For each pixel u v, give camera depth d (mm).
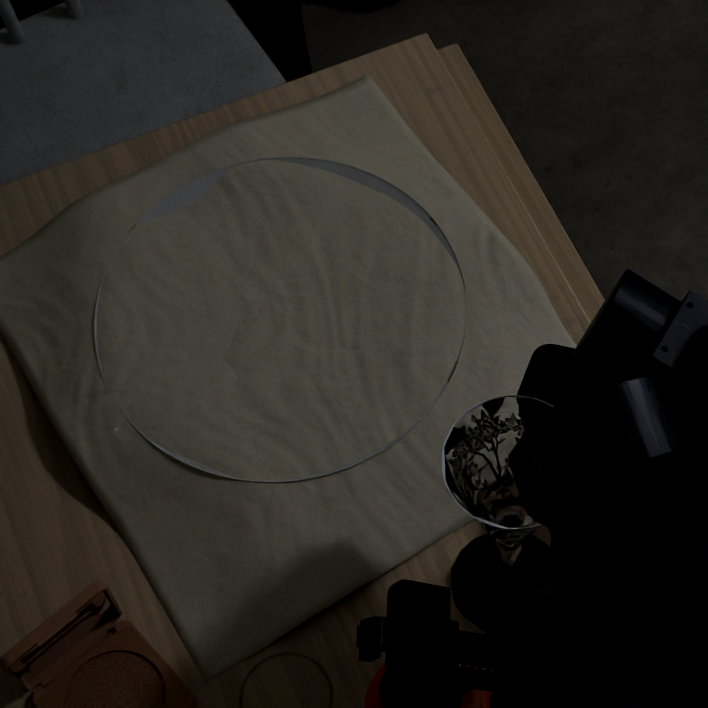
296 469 1041
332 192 1139
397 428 1057
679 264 2003
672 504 588
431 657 668
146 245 1114
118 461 1046
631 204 2041
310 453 1047
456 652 661
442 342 1085
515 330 1101
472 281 1109
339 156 1161
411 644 650
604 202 2041
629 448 598
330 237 1125
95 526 1043
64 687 988
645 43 2157
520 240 1151
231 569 1025
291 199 1135
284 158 1150
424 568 1037
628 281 833
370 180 1145
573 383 895
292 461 1044
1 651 1004
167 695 988
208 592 1023
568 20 2171
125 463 1046
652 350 823
